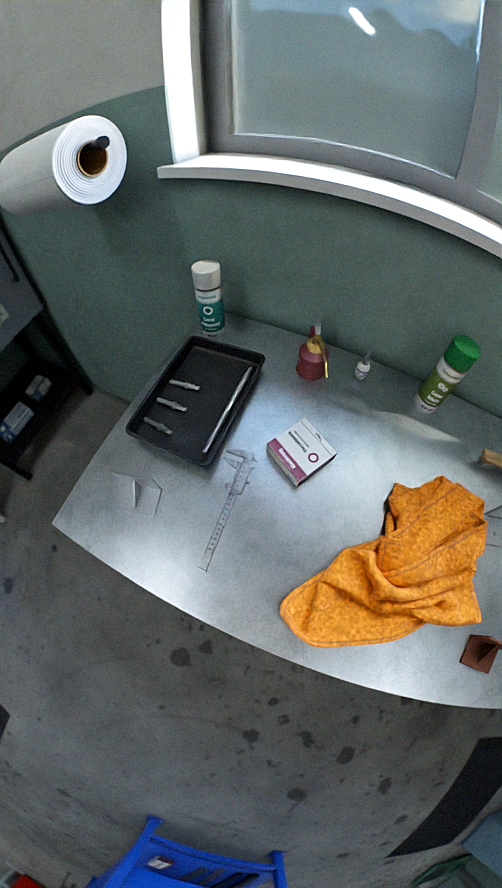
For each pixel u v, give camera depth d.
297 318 0.729
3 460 1.285
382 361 0.718
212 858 0.418
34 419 1.505
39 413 1.523
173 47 0.213
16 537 1.350
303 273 0.609
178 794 0.770
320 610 0.446
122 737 0.914
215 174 0.451
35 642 1.098
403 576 0.442
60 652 1.091
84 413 1.725
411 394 0.672
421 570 0.441
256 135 0.472
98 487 0.565
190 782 0.815
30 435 1.454
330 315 0.676
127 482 0.553
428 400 0.611
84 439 1.639
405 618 0.437
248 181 0.464
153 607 1.229
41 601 1.202
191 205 0.553
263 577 0.490
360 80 0.282
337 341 0.735
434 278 0.475
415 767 0.788
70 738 0.867
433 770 0.753
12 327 1.033
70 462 1.569
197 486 0.568
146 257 0.739
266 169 0.422
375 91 0.295
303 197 0.457
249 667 1.111
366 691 1.036
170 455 0.598
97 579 1.277
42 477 1.522
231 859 0.426
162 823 0.641
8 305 0.965
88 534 0.519
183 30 0.172
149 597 1.250
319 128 0.425
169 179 0.506
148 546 0.513
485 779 0.592
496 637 0.406
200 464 0.552
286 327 0.772
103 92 0.305
